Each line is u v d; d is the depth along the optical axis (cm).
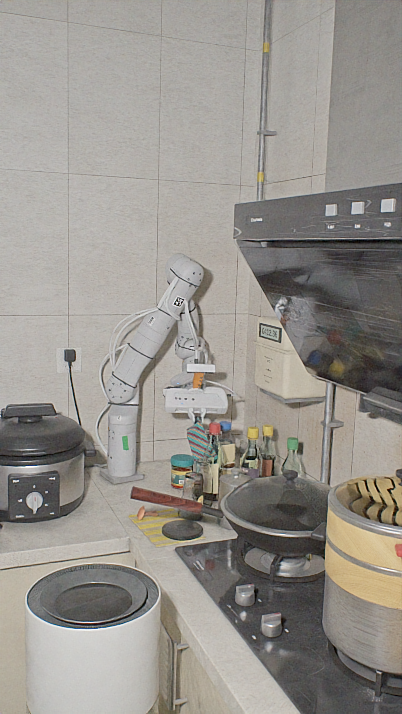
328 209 122.8
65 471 181.9
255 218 152.1
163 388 235.7
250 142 232.9
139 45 214.0
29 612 113.4
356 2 130.1
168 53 217.8
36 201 210.2
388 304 119.8
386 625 109.9
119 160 217.5
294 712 109.7
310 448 204.8
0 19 198.3
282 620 135.6
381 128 124.1
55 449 178.2
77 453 185.0
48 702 112.1
